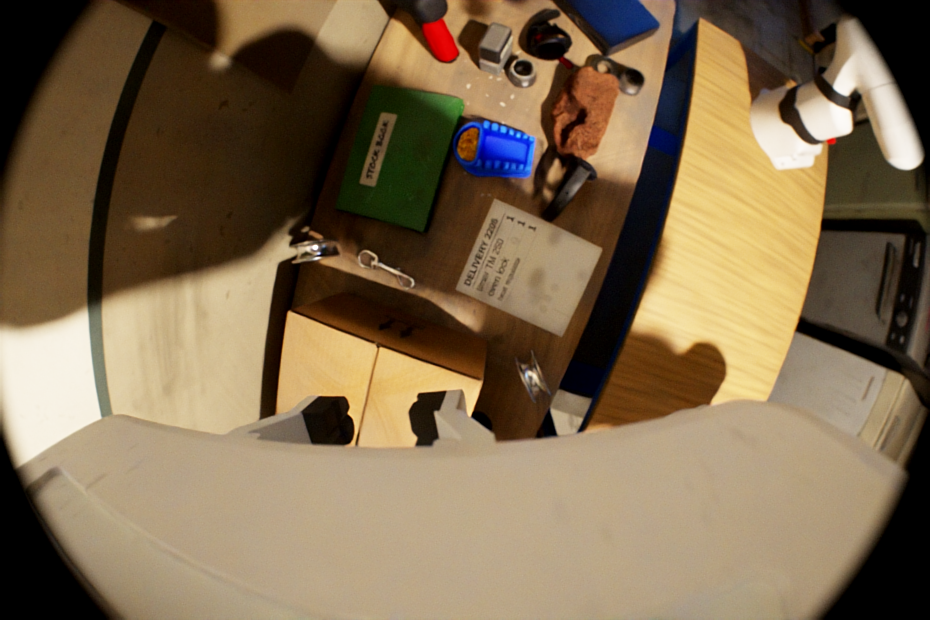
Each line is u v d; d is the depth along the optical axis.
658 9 0.400
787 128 0.391
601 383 0.629
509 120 0.471
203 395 0.378
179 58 0.177
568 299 0.503
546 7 0.428
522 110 0.466
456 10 0.445
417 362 0.374
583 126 0.407
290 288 0.555
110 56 0.109
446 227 0.506
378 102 0.464
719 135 0.496
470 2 0.439
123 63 0.125
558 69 0.448
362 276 0.532
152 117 0.183
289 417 0.093
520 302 0.511
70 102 0.094
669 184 0.555
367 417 0.393
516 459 0.050
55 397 0.134
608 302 1.091
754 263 0.526
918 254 0.400
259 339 0.500
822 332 1.125
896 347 0.482
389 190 0.484
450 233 0.507
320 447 0.061
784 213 0.499
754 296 0.536
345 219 0.520
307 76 0.368
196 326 0.340
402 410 0.386
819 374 0.867
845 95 0.223
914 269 0.422
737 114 0.481
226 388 0.434
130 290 0.223
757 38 1.002
